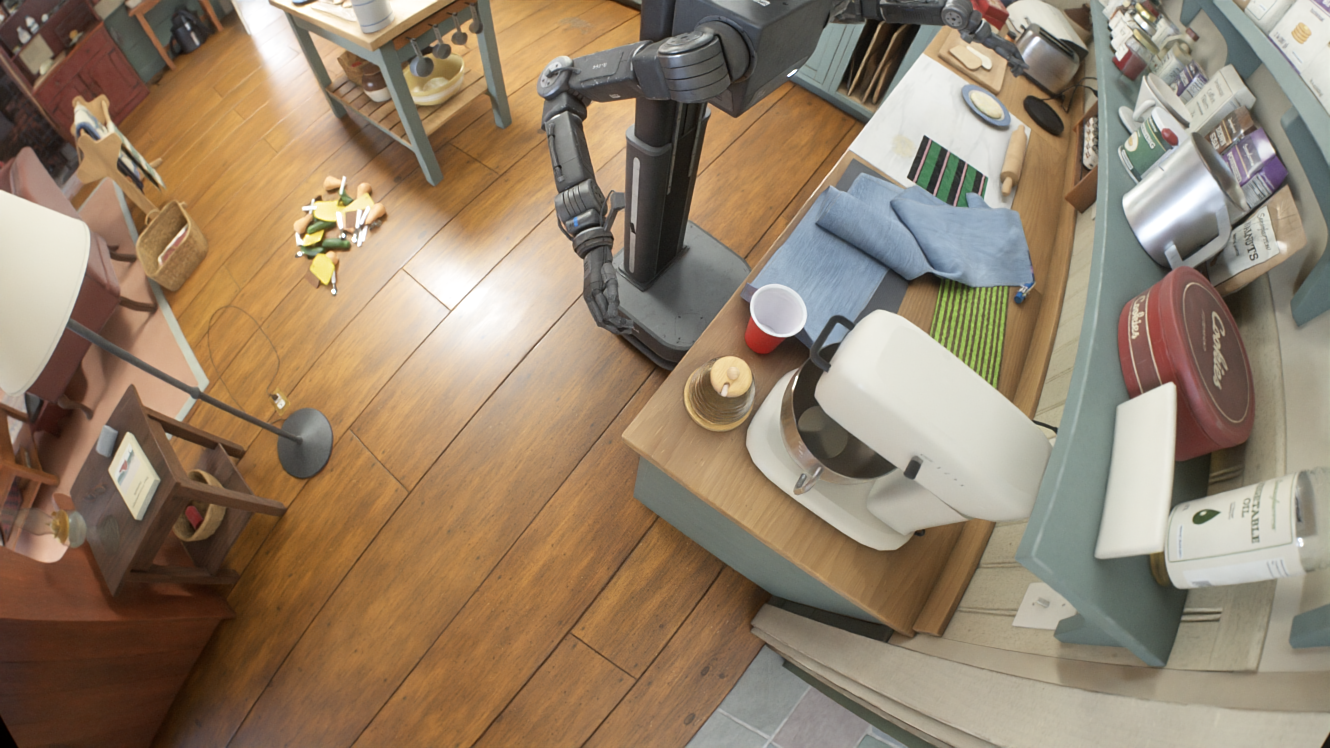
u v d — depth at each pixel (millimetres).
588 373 1808
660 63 659
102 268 1356
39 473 1135
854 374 523
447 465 1639
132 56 2093
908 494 659
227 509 1300
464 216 2009
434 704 1326
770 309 872
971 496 520
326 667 1308
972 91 1284
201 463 1338
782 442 800
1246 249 330
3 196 299
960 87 1308
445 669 1380
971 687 496
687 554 1610
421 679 1354
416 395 1715
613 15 2644
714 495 798
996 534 715
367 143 2137
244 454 1540
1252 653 170
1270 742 100
